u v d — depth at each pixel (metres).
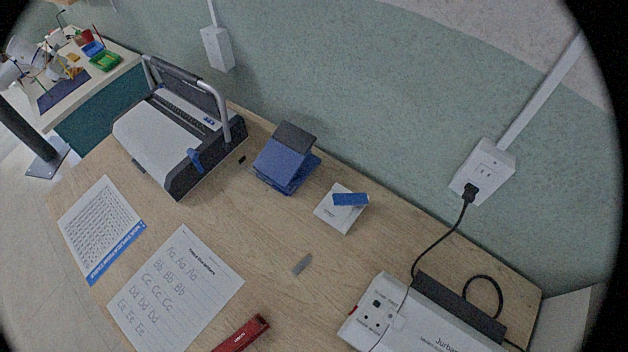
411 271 0.507
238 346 0.416
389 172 0.601
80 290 1.199
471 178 0.398
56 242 1.358
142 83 1.137
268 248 0.553
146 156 0.597
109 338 1.072
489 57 0.279
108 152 0.727
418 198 0.594
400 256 0.530
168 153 0.595
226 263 0.538
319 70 0.510
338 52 0.445
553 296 0.463
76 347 1.031
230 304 0.493
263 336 0.459
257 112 0.799
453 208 0.533
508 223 0.444
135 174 0.674
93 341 1.057
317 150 0.687
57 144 1.834
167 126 0.646
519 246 0.458
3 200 1.560
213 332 0.463
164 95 0.721
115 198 0.633
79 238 0.572
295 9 0.426
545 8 0.190
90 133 1.035
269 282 0.515
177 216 0.600
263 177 0.638
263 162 0.598
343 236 0.561
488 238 0.513
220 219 0.593
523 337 0.410
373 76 0.437
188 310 0.485
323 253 0.543
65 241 0.568
